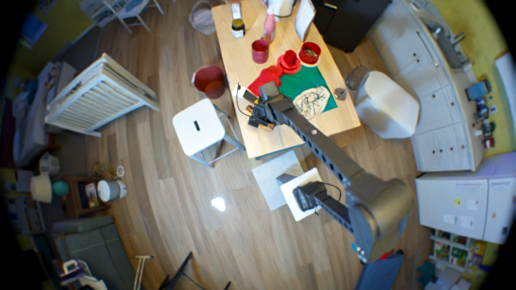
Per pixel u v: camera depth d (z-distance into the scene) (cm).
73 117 104.6
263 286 142.1
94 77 81.9
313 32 83.9
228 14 86.0
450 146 100.9
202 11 169.8
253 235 151.2
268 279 143.6
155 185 157.4
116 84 98.7
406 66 134.8
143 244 147.2
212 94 153.2
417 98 134.0
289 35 83.3
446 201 100.2
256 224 152.8
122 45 185.1
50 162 136.8
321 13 136.2
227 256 147.6
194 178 159.0
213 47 179.6
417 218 149.6
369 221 17.3
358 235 21.3
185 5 193.1
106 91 103.0
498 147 54.3
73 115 100.3
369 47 182.0
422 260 138.4
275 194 155.8
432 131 122.8
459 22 63.9
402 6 100.5
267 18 65.8
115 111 136.1
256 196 156.7
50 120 80.7
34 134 104.8
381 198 18.4
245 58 81.0
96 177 143.4
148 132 165.4
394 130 132.3
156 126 166.3
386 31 141.7
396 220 16.6
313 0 170.3
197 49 179.5
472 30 51.6
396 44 136.3
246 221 153.2
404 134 125.6
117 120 167.7
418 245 143.2
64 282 34.1
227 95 170.6
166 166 160.4
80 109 101.9
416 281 132.4
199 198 156.2
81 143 163.6
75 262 56.9
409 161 160.5
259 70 80.0
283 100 49.9
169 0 196.9
